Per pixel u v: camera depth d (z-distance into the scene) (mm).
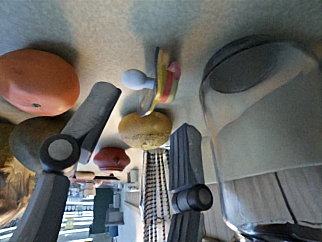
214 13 78
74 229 9011
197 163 67
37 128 126
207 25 85
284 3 75
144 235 232
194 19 81
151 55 105
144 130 165
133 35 89
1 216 147
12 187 179
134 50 100
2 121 168
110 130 221
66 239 7201
